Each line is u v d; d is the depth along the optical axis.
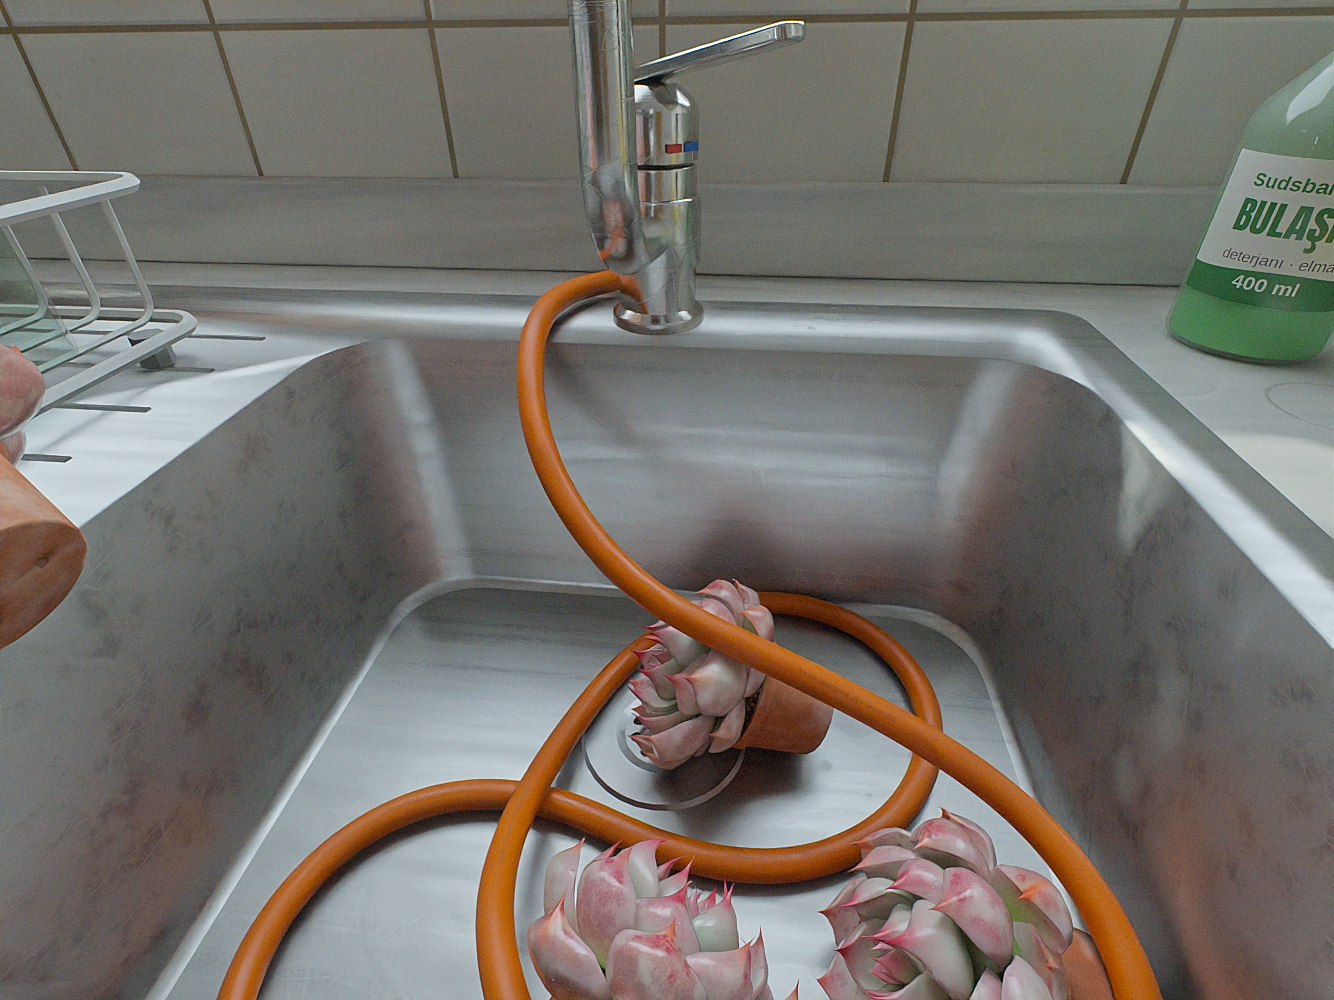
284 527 0.342
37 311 0.359
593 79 0.218
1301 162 0.300
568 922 0.233
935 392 0.365
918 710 0.366
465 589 0.467
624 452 0.407
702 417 0.389
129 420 0.303
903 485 0.396
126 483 0.260
